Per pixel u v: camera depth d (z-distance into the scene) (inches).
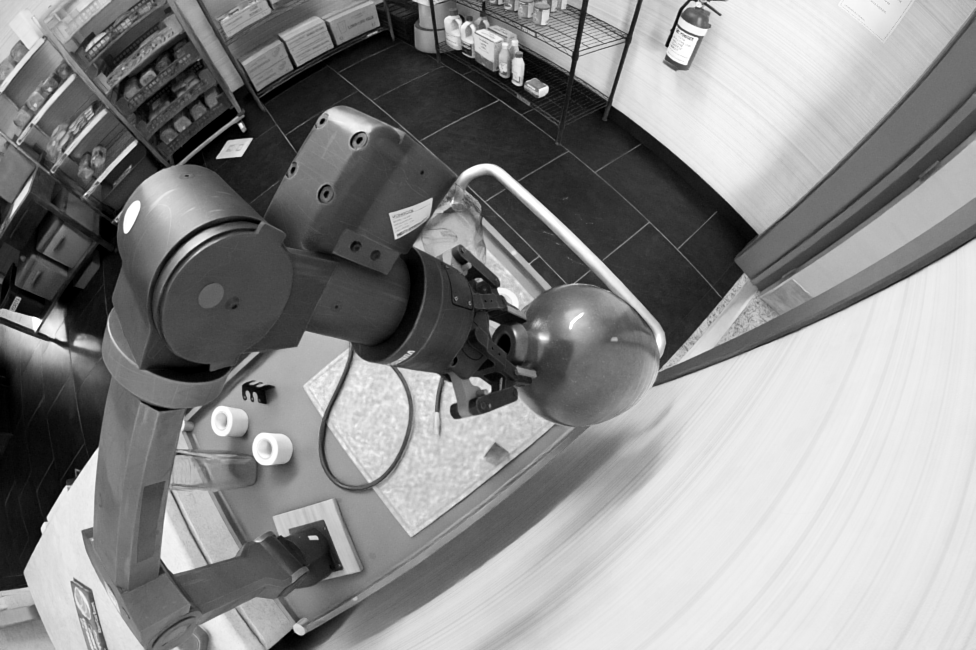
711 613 5.92
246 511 20.62
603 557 12.71
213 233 3.04
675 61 44.99
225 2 52.37
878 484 4.52
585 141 70.98
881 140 23.65
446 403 23.00
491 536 28.95
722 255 62.81
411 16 78.43
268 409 22.92
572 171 68.19
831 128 33.39
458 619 15.84
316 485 21.44
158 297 2.77
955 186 16.14
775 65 34.50
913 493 3.41
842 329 10.66
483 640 12.07
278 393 23.27
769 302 58.53
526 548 20.24
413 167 5.47
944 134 14.54
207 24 54.00
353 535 20.50
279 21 68.90
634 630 7.35
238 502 20.78
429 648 14.00
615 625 8.12
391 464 21.55
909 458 4.05
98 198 63.15
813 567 4.59
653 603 7.91
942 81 11.16
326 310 6.02
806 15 24.22
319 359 24.02
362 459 21.89
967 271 4.39
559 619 10.41
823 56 26.72
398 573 19.13
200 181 3.50
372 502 21.21
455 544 35.78
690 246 63.25
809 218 41.63
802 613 3.87
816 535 5.23
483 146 70.27
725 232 64.49
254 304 4.10
